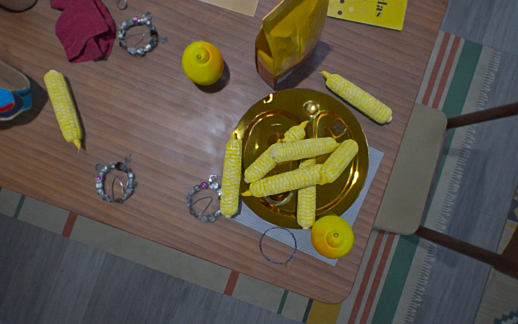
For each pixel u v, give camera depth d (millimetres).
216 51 421
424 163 757
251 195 460
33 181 476
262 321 1201
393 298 1198
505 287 1196
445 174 1216
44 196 475
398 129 477
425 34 482
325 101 465
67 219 1217
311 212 432
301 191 439
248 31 484
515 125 1226
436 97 1229
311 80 480
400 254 1204
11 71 461
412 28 483
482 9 1246
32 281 1212
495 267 534
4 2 458
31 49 485
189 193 464
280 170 470
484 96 1230
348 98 456
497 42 1240
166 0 487
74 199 475
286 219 459
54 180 476
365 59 481
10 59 484
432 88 1230
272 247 470
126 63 483
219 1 486
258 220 469
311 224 431
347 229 402
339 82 451
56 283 1211
